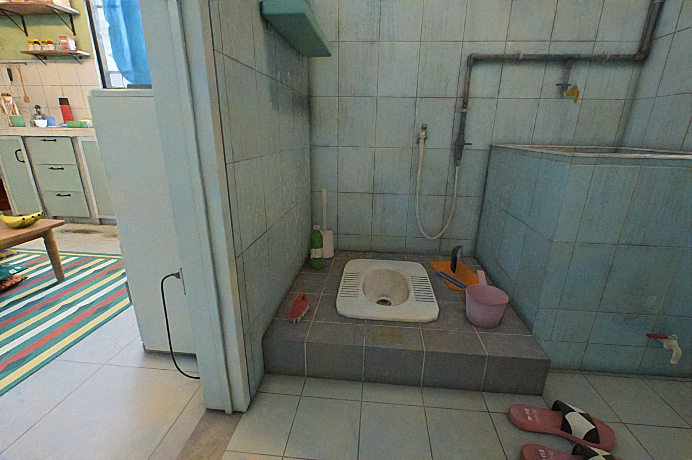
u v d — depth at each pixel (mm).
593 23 1394
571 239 993
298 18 941
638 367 1111
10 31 2787
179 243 787
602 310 1058
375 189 1716
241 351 896
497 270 1436
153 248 1033
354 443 857
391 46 1496
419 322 1155
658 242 971
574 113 1512
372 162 1673
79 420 908
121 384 1039
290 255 1373
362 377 1062
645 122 1394
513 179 1309
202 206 737
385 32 1480
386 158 1660
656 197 931
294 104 1332
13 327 1313
